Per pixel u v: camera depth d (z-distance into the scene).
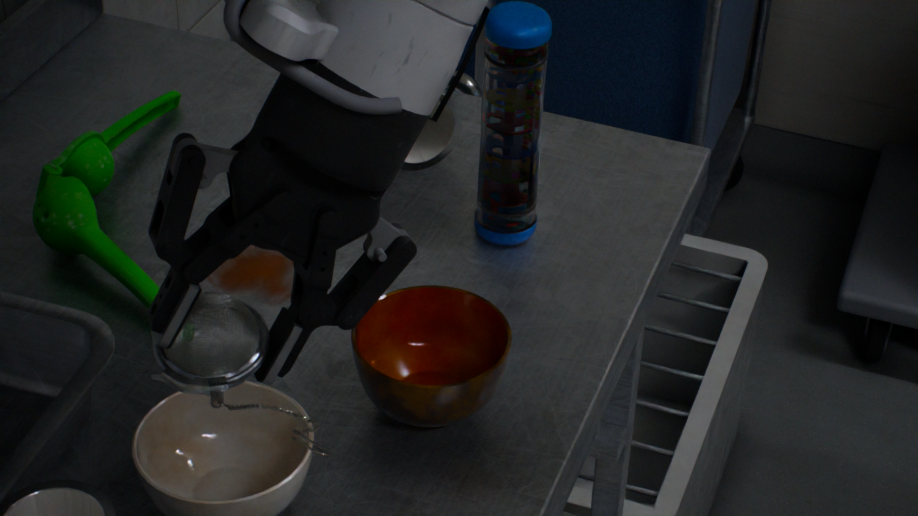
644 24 2.384
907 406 2.586
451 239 1.375
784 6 2.861
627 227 1.403
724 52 2.553
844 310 2.556
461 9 0.812
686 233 2.546
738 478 2.439
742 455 2.478
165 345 0.853
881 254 2.620
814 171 3.027
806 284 2.814
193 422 1.139
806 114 2.969
